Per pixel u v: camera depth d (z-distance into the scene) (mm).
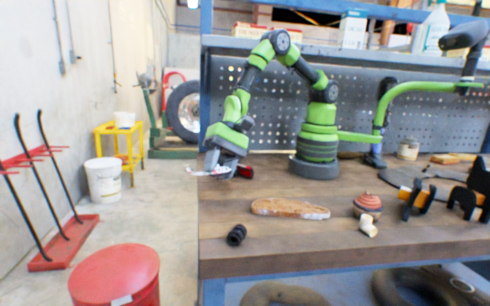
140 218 2082
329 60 879
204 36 696
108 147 3066
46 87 1778
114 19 3251
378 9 1010
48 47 1801
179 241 1813
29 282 1379
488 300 1123
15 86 1475
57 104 1920
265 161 967
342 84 1104
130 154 2560
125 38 3767
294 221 544
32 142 1628
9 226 1433
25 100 1560
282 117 1100
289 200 611
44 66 1754
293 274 496
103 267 921
